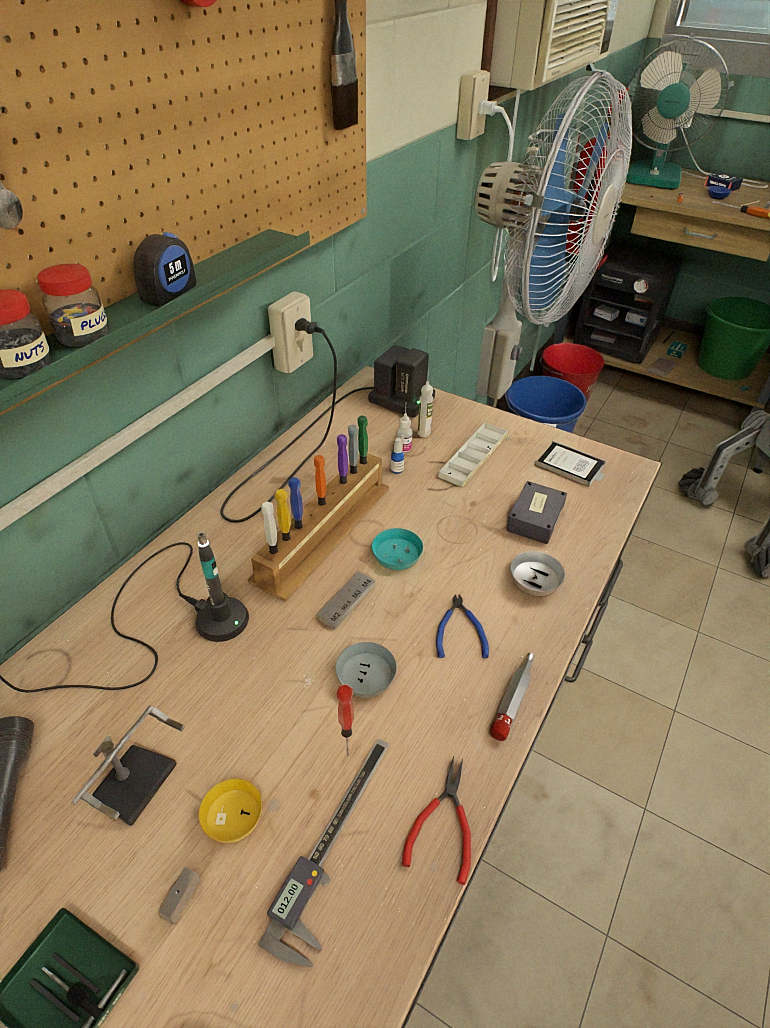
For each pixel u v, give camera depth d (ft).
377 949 2.080
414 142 4.219
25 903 2.154
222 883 2.210
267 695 2.735
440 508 3.604
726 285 9.039
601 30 5.241
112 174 2.357
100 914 2.135
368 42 3.454
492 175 4.076
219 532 3.432
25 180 2.089
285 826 2.350
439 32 3.993
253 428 3.819
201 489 3.605
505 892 4.584
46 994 1.963
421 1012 4.078
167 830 2.331
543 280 4.216
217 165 2.745
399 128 3.997
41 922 2.115
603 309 9.158
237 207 2.932
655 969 4.269
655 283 8.183
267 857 2.273
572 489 3.745
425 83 4.065
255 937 2.097
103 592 3.121
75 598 3.092
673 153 8.453
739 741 5.456
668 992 4.180
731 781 5.203
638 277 8.246
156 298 2.499
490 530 3.485
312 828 2.347
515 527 3.430
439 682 2.798
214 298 3.015
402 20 3.641
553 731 5.487
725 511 7.547
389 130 3.912
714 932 4.431
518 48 4.503
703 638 6.222
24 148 2.051
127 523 3.199
